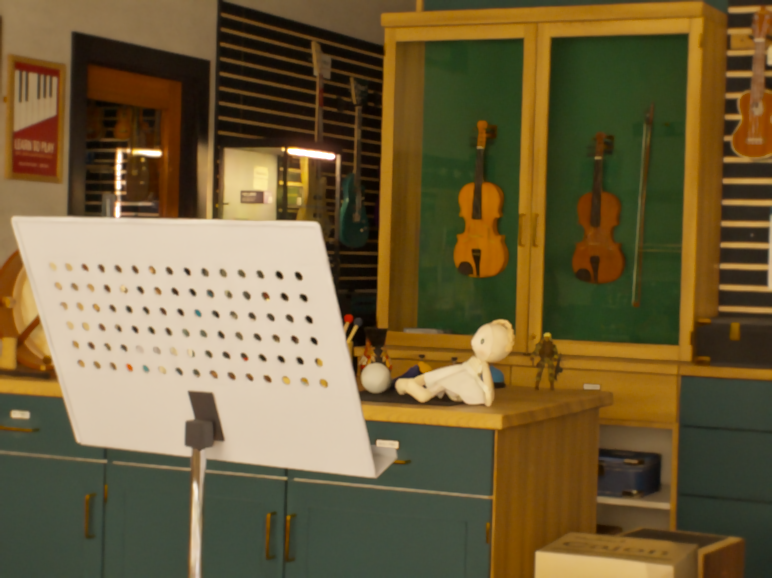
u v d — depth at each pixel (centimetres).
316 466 211.3
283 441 212.5
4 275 482.8
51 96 761.9
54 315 225.0
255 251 201.6
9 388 459.7
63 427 456.0
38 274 223.3
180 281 210.2
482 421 401.6
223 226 202.6
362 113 1042.3
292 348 205.1
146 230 209.6
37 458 459.7
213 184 890.0
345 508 420.5
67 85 774.0
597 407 464.2
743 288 614.2
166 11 845.4
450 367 426.9
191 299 210.5
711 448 568.4
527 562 427.4
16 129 740.2
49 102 760.7
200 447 214.9
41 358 485.3
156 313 214.8
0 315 484.1
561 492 448.7
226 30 896.8
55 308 224.3
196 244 206.2
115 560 449.4
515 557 419.6
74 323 223.6
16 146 740.6
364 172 1047.7
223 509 435.2
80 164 781.0
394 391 451.4
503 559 412.2
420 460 411.7
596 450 474.0
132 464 449.2
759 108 604.4
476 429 405.5
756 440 562.0
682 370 571.1
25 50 745.6
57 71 765.2
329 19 1002.8
